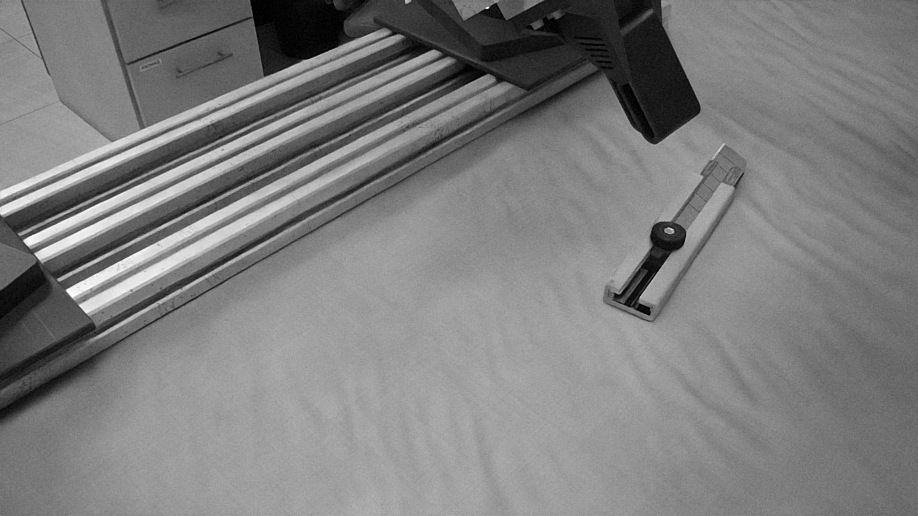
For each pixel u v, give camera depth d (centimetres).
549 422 39.6
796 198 54.2
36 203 49.5
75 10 191.8
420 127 55.7
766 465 37.5
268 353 43.3
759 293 46.8
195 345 43.8
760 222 52.1
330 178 50.9
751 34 74.6
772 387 41.3
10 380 40.2
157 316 45.0
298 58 261.9
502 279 47.9
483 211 53.1
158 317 45.1
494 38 62.1
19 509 35.7
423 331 44.6
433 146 57.1
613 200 54.0
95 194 52.8
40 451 38.2
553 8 35.4
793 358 42.8
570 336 44.2
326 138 57.8
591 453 38.2
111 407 40.4
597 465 37.7
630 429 39.3
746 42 73.2
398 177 55.3
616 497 36.3
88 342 42.4
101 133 226.4
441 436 39.0
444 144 57.5
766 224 51.9
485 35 62.5
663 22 73.7
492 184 55.5
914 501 35.8
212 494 36.5
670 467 37.5
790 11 78.9
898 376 41.7
